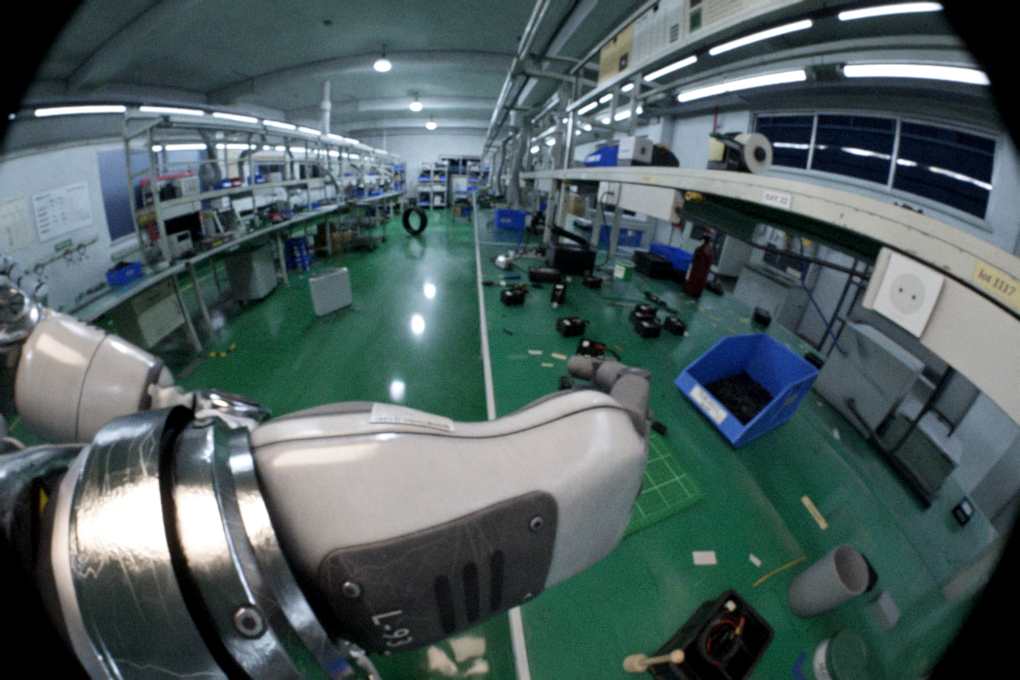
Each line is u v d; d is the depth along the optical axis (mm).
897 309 170
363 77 4144
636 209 847
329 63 3089
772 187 365
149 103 1242
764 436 496
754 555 276
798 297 2196
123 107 918
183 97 2167
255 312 2427
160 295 1218
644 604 248
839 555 179
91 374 90
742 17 266
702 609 219
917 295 139
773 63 546
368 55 3162
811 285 2143
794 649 135
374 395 1657
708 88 1021
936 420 274
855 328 509
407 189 11308
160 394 151
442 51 3330
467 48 3286
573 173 1402
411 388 1753
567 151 1464
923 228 120
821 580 165
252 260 2363
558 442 53
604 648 206
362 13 1997
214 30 1238
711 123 3302
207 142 1602
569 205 9069
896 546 173
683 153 4114
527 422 56
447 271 3809
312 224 7502
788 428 512
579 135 8853
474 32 2771
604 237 2382
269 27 1681
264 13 1388
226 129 1597
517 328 847
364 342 2152
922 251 128
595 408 60
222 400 195
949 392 653
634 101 1310
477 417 1598
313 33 2160
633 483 61
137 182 1939
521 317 912
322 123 3928
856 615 124
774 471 410
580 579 285
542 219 2387
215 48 1569
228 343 1902
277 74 2941
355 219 4277
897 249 167
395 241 5318
